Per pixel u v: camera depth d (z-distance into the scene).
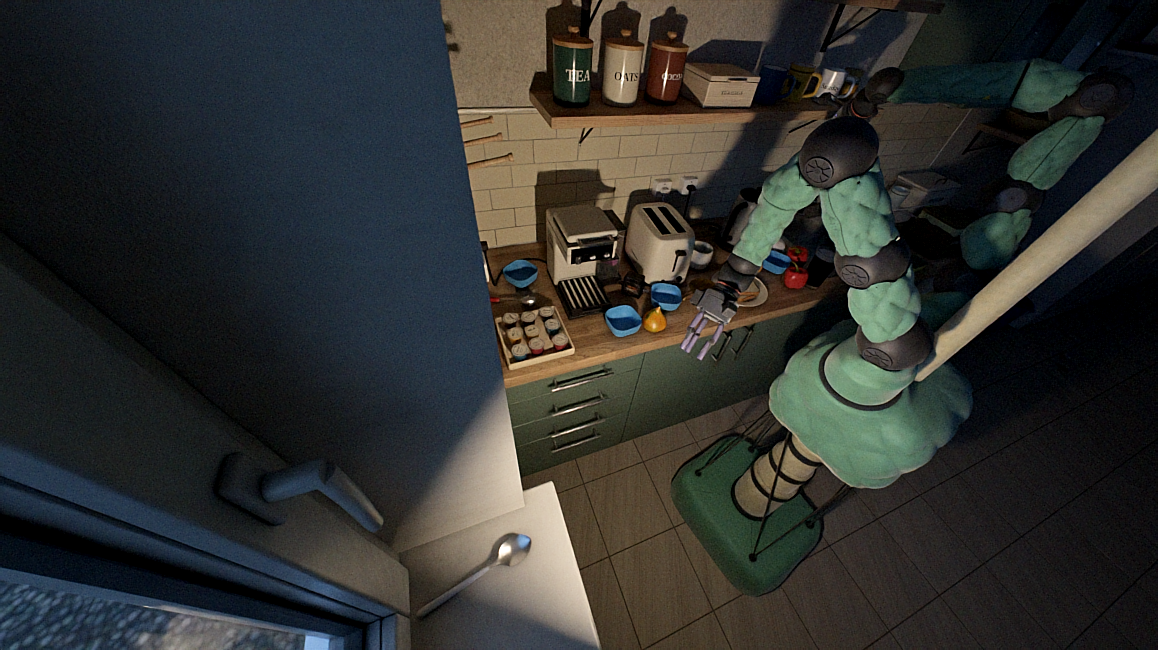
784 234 1.769
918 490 1.809
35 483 0.153
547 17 0.955
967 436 2.059
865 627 1.404
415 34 0.176
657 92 1.047
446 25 0.892
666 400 1.529
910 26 1.381
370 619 0.455
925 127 1.795
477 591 0.575
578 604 0.576
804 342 1.656
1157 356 2.717
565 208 1.114
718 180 1.536
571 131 1.170
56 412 0.153
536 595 0.579
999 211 0.778
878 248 0.571
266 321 0.247
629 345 1.084
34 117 0.151
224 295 0.226
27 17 0.134
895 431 0.775
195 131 0.171
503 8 0.910
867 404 0.789
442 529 0.601
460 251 0.265
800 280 1.309
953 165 2.131
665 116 1.016
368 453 0.388
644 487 1.690
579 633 0.552
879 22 1.321
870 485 0.874
